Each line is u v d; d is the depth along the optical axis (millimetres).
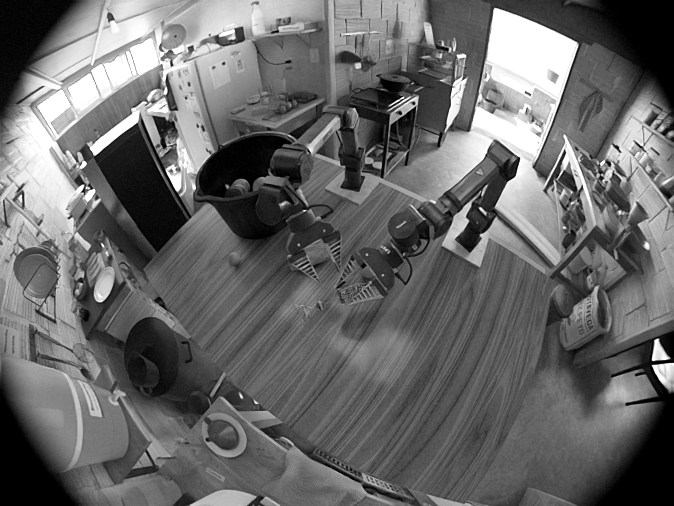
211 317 734
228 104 1482
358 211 965
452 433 512
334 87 1448
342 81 1479
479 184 505
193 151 1875
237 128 1565
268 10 1032
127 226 1063
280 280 809
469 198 520
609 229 822
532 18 1000
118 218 983
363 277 809
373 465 479
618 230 754
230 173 919
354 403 593
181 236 927
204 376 1050
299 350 682
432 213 530
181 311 742
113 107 1736
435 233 531
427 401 581
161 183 1099
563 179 2186
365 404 590
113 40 821
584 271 1335
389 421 557
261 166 970
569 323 1185
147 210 1123
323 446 520
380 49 1568
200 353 1114
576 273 1312
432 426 534
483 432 493
